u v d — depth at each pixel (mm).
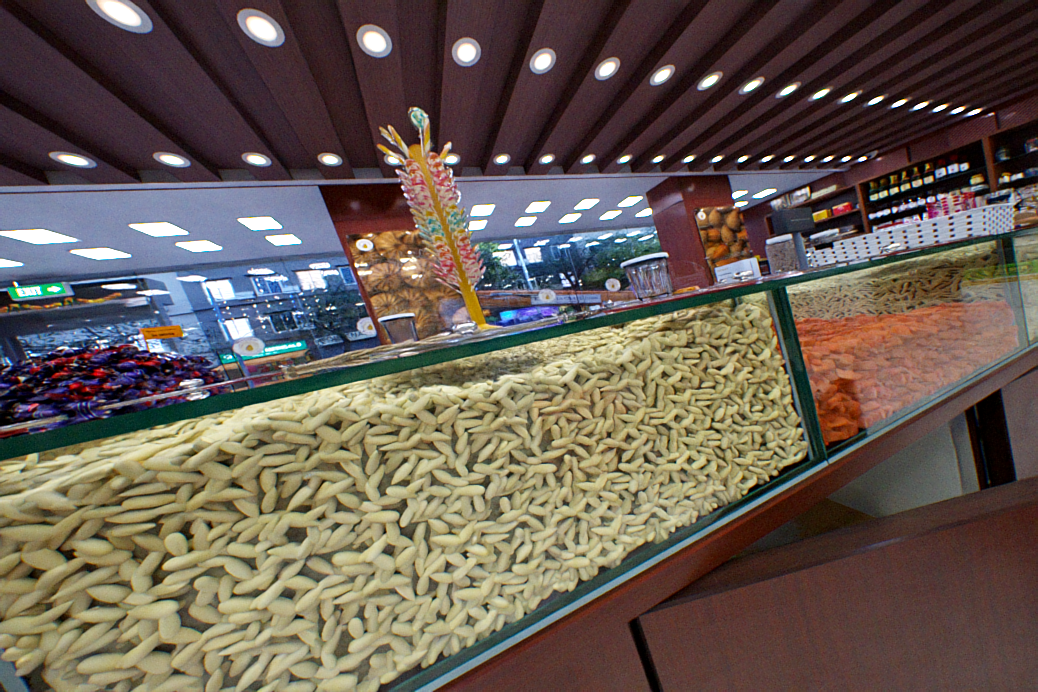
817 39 1633
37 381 578
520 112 1749
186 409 96
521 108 1718
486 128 1947
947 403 276
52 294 2656
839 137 3081
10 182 1533
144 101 1328
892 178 3657
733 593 167
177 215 2186
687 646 167
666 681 168
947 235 809
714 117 2196
